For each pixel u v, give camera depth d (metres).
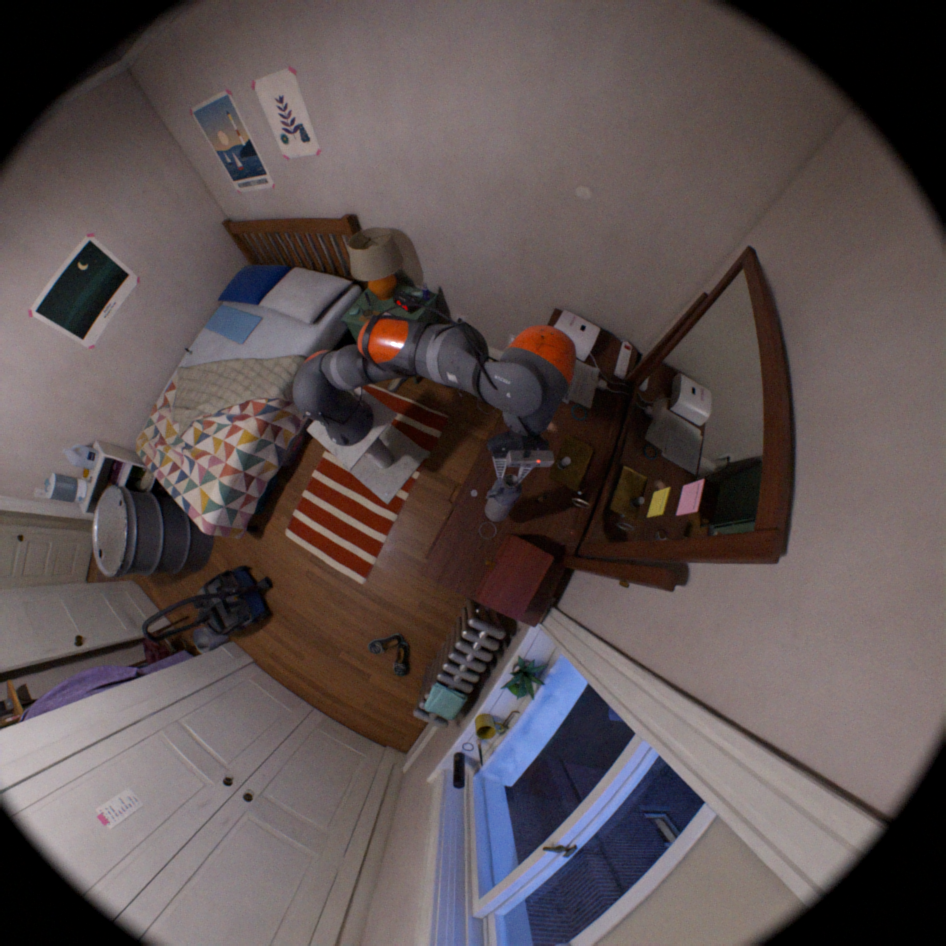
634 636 0.511
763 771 0.110
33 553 1.104
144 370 1.345
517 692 0.870
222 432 1.407
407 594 1.804
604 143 0.440
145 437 1.427
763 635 0.220
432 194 0.896
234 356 1.533
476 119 0.506
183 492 1.341
